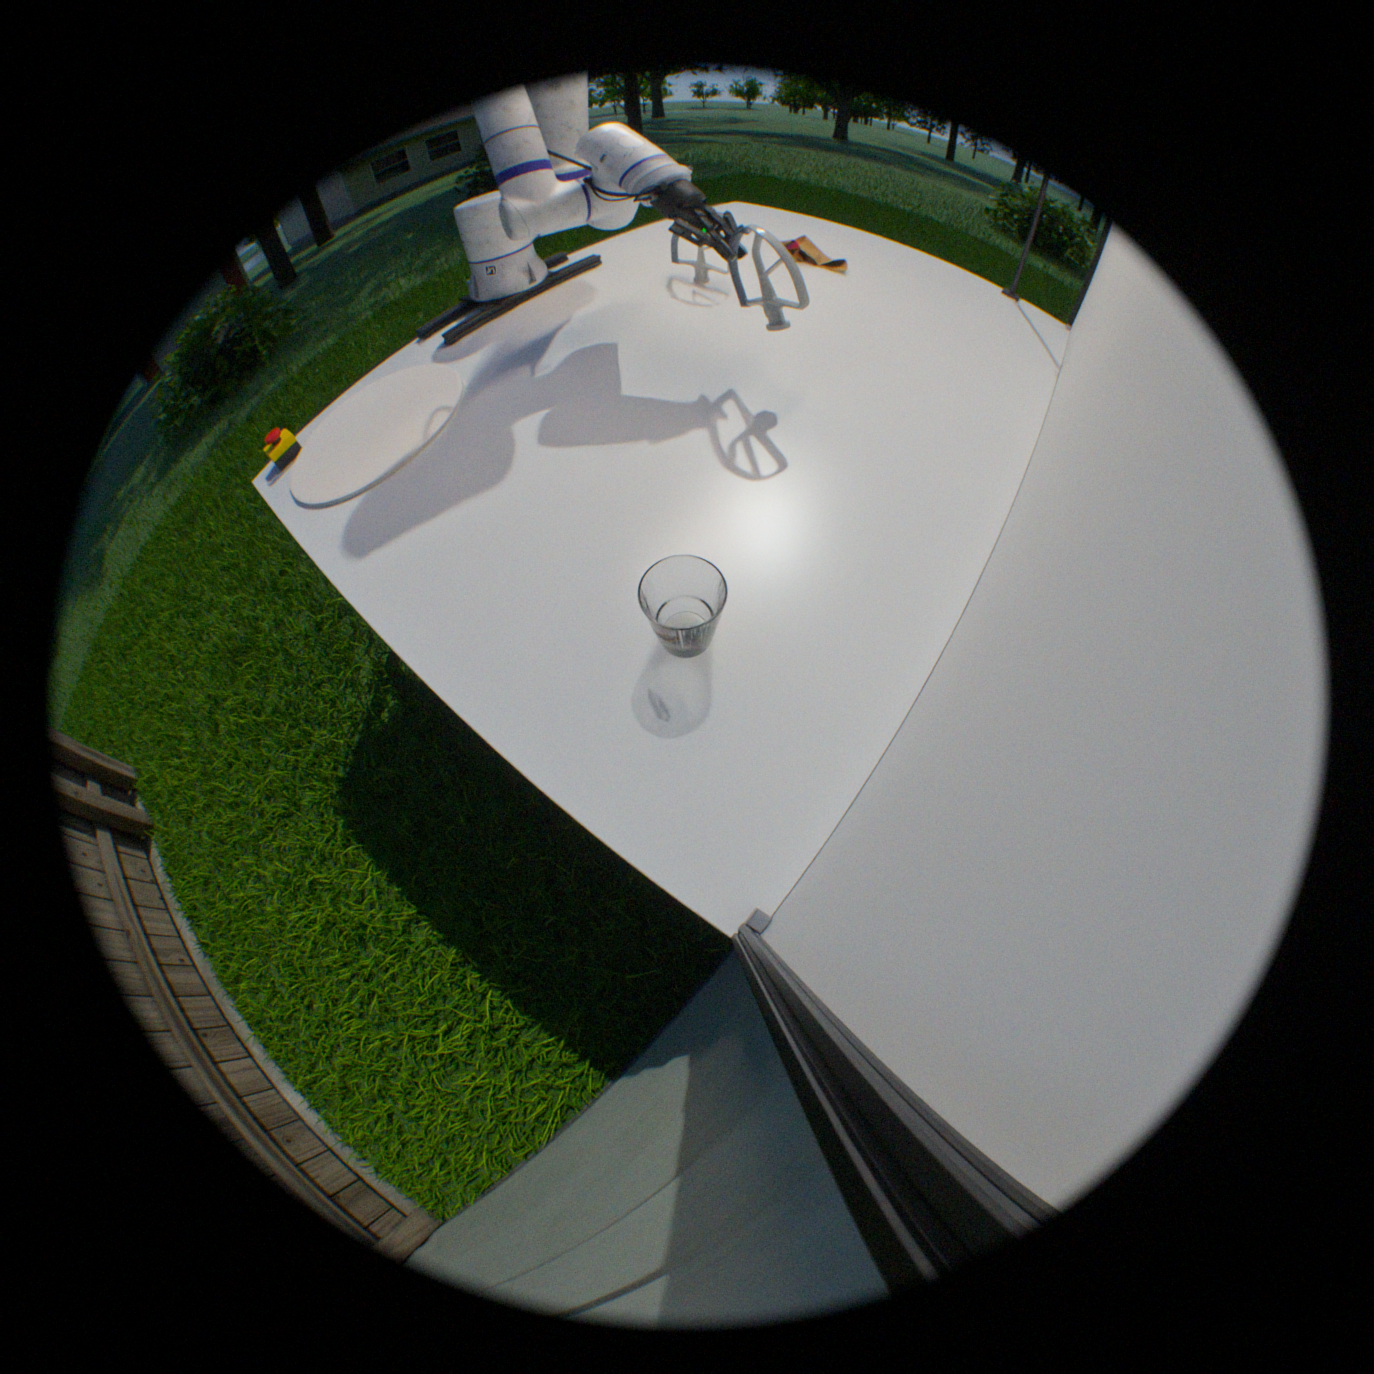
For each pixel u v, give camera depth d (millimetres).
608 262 964
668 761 518
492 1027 1065
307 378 2221
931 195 3844
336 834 1247
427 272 2653
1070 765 130
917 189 4036
